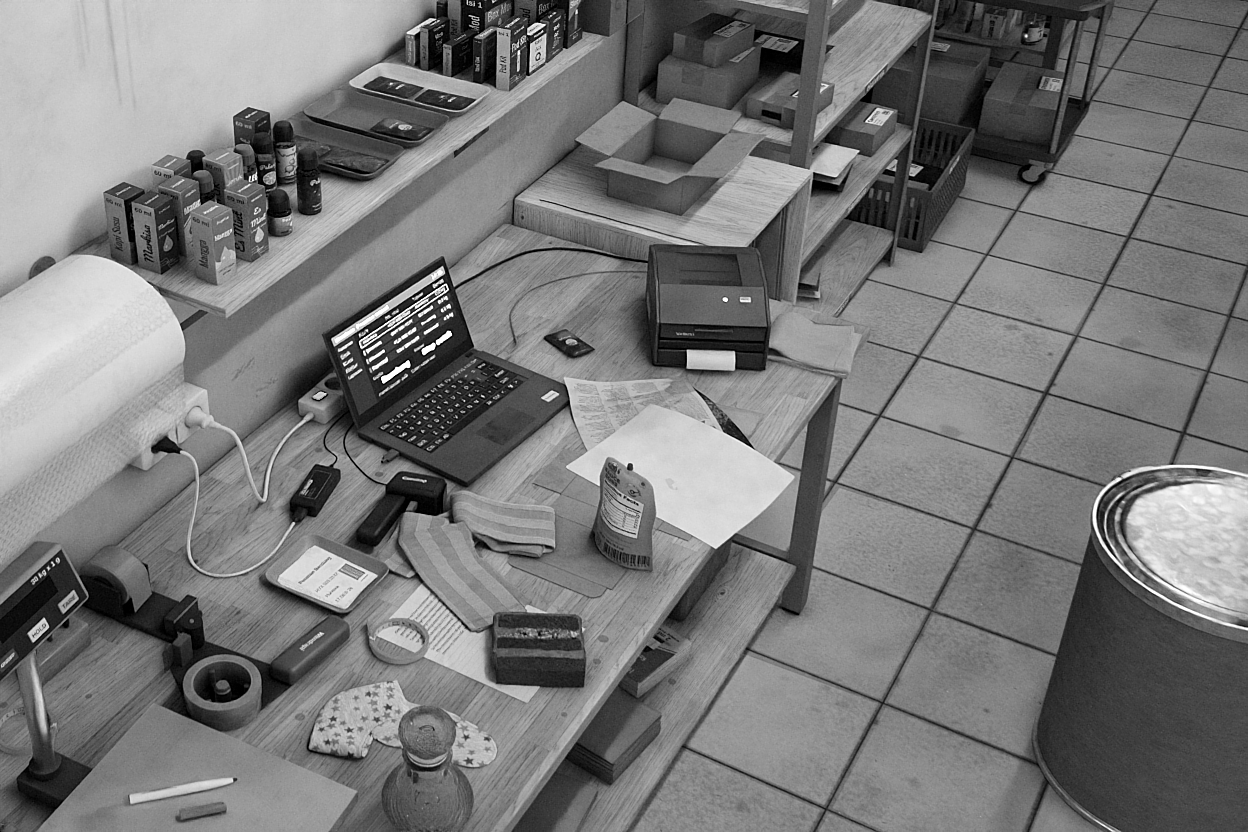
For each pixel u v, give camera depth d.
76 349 1.930
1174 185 4.974
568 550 2.499
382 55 2.807
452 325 2.932
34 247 2.183
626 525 2.431
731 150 3.349
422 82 2.708
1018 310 4.378
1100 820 2.885
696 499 2.598
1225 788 2.728
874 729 3.101
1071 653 2.875
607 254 3.275
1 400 1.842
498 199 3.360
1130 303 4.395
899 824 2.906
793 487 3.744
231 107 2.474
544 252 3.298
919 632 3.325
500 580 2.437
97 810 2.028
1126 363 4.148
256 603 2.414
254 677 2.224
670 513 2.570
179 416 2.514
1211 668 2.614
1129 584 2.662
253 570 2.478
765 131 3.627
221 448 2.723
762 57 3.887
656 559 2.479
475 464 2.671
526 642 2.284
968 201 4.916
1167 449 3.834
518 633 2.299
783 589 3.269
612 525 2.448
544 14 2.804
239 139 2.395
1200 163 5.096
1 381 1.857
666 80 3.732
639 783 2.832
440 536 2.477
